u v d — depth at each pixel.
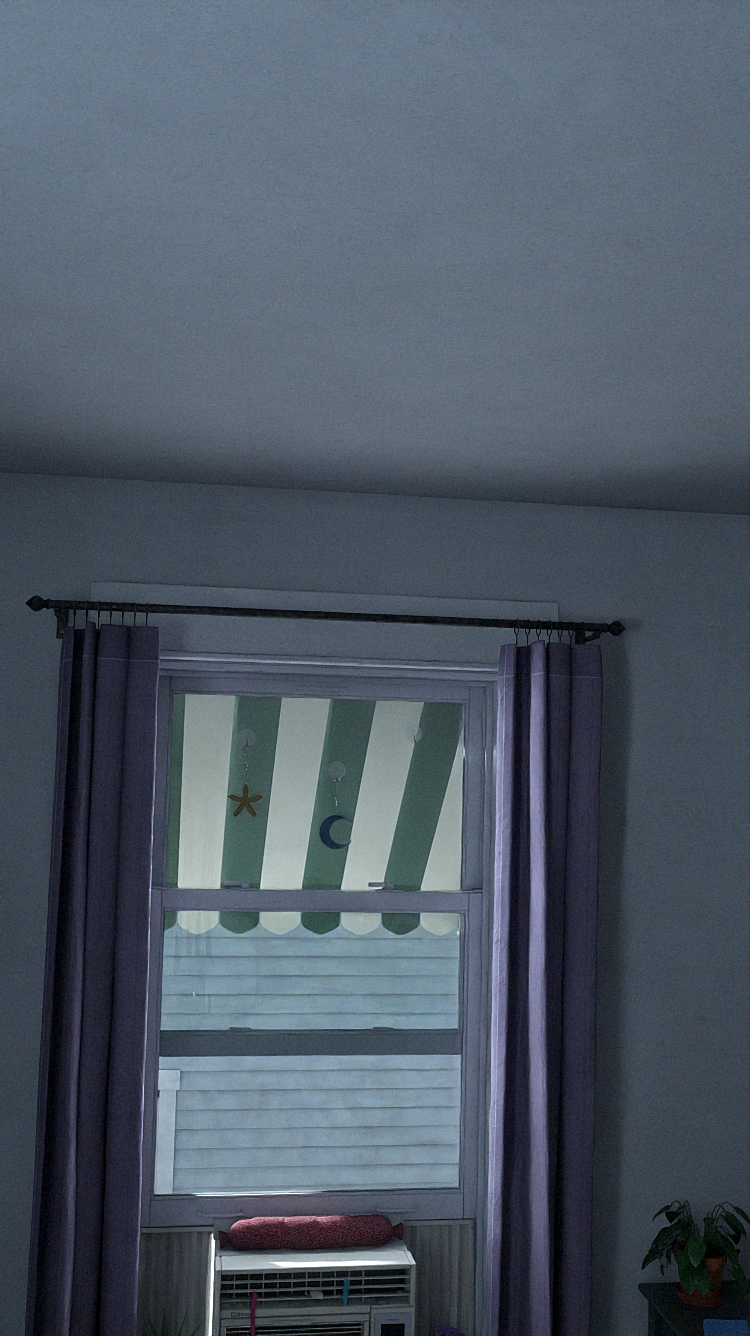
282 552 2.879
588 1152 2.713
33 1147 2.705
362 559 2.905
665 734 2.981
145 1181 2.797
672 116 1.219
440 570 2.930
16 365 2.039
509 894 2.756
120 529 2.829
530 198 1.400
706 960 2.955
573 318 1.765
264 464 2.664
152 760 2.625
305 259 1.584
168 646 2.797
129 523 2.833
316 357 1.961
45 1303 2.590
